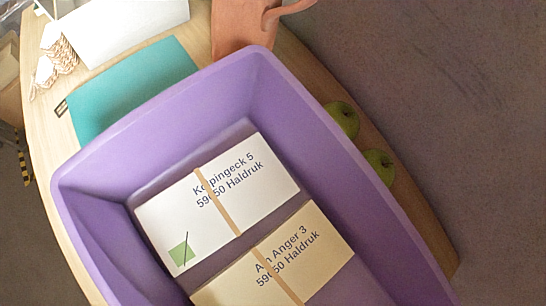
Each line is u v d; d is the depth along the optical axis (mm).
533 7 101
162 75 348
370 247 287
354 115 346
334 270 294
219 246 290
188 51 407
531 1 99
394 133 399
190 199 303
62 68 333
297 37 475
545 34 103
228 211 306
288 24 471
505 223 245
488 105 214
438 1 200
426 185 387
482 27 171
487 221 281
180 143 298
